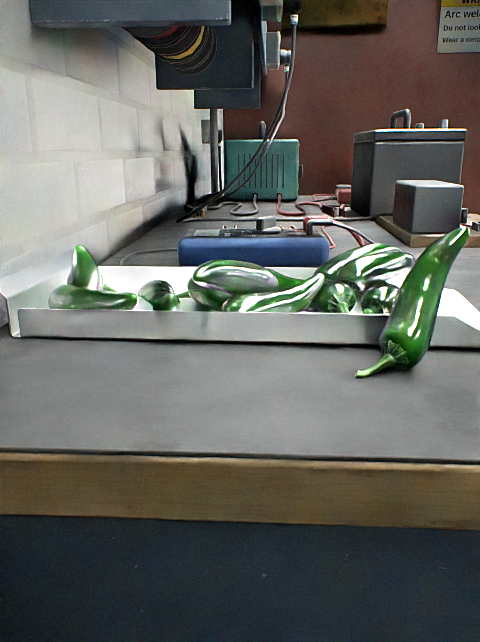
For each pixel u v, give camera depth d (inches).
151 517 11.27
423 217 33.46
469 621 12.19
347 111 71.37
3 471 11.17
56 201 25.86
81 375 14.64
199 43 30.52
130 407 12.79
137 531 12.07
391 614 12.27
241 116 72.65
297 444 11.14
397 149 44.12
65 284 20.33
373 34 69.05
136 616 12.69
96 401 13.11
